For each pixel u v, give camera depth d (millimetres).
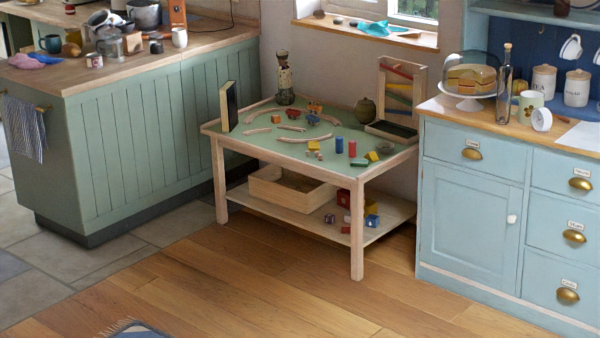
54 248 4545
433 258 4059
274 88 5055
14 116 4320
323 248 4458
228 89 4359
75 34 4604
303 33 4754
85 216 4372
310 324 3850
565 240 3554
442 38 4166
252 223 4728
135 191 4579
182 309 3988
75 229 4441
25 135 4295
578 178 3414
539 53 3846
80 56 4523
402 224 4672
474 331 3775
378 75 4340
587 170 3382
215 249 4481
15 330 3886
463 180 3789
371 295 4048
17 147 4417
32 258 4459
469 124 3644
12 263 4420
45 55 4497
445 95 3927
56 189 4429
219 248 4489
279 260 4361
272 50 4959
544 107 3693
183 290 4134
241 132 4444
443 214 3930
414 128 4333
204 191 5062
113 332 3836
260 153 4326
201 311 3968
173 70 4552
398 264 4296
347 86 4672
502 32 3931
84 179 4306
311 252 4424
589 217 3446
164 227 4718
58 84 4118
